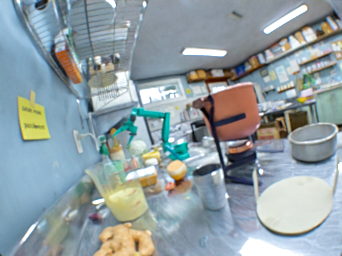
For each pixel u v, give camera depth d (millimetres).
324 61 1362
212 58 2978
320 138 236
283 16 1271
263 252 81
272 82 3094
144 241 150
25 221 67
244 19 1521
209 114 313
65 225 146
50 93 318
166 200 309
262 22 1576
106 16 279
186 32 1743
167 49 2118
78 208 239
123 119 1432
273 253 71
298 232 72
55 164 269
